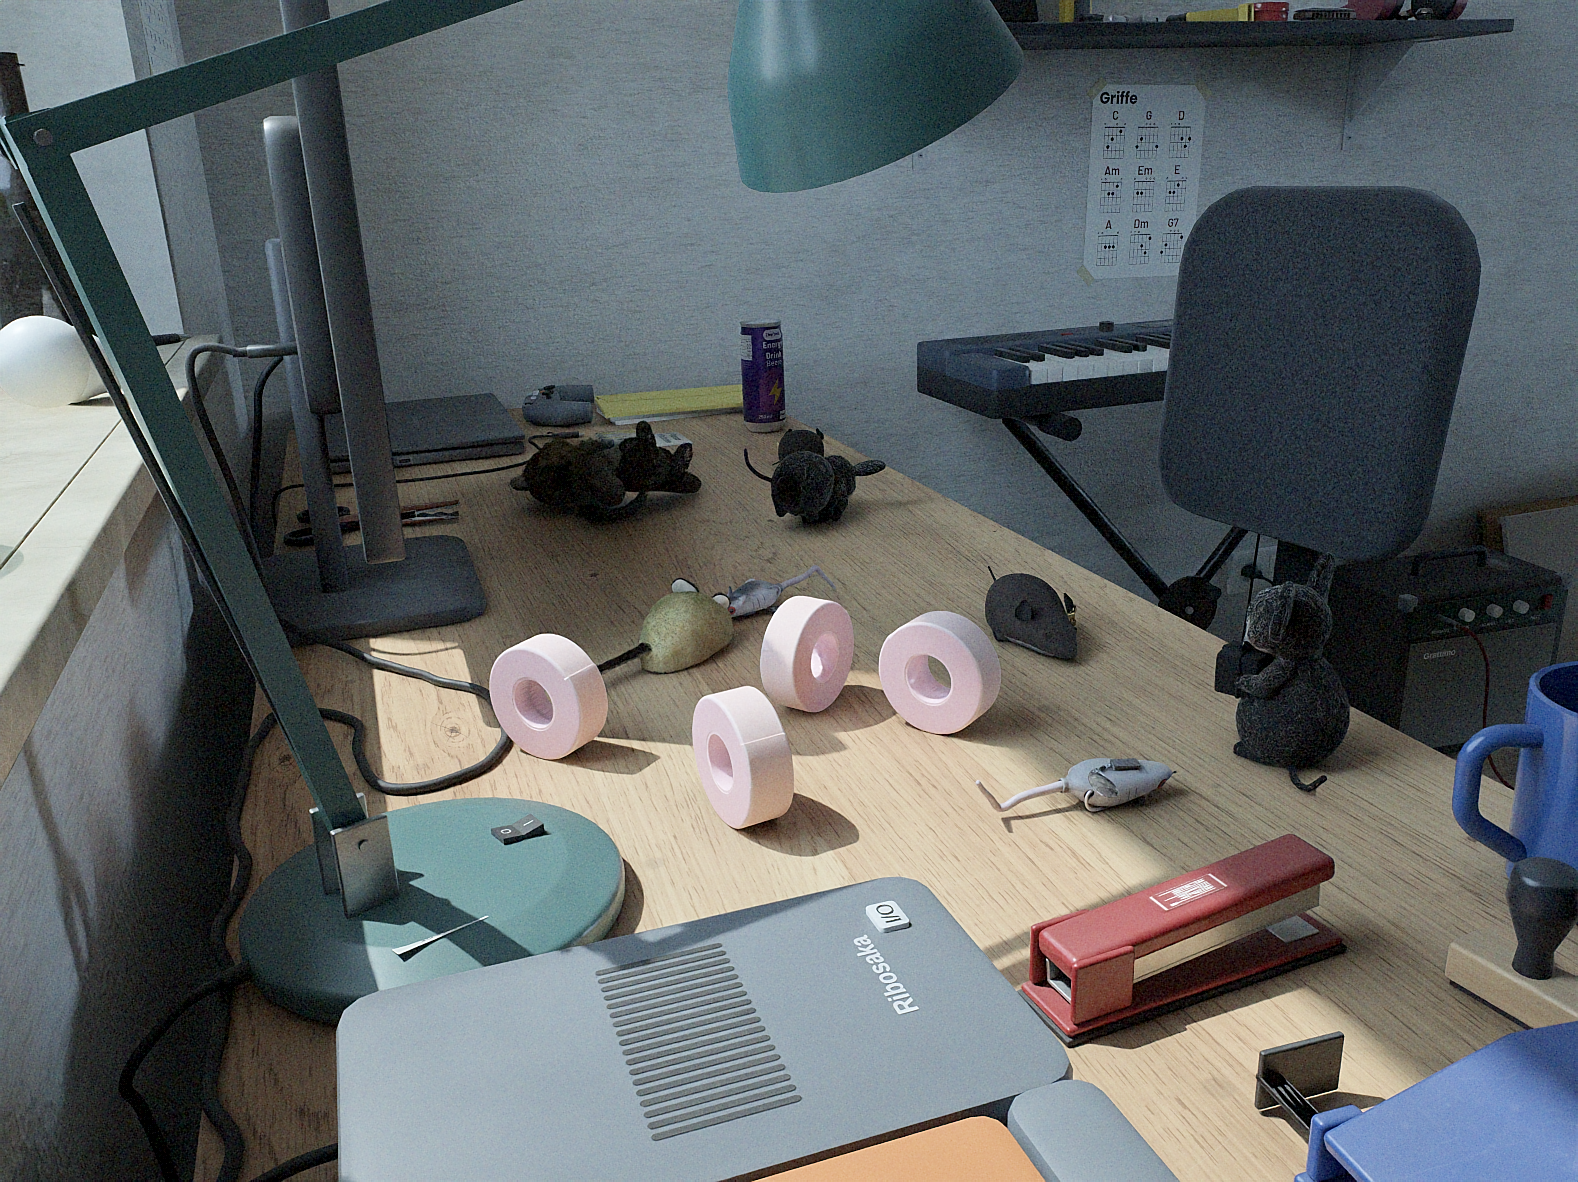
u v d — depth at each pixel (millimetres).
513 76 1714
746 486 1329
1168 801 662
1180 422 1605
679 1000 431
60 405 842
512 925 537
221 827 964
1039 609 858
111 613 691
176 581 925
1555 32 2251
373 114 1672
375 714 807
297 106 683
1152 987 506
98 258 434
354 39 465
